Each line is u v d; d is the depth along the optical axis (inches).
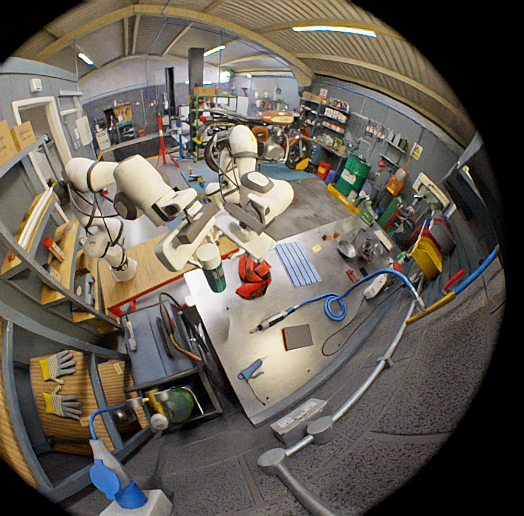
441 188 39.46
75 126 56.98
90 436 11.24
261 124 61.56
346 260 35.53
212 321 26.97
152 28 45.39
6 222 18.23
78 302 32.27
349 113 82.00
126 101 164.59
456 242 9.14
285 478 3.93
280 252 35.74
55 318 31.23
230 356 23.72
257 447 10.49
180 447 14.77
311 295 30.02
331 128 104.34
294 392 19.72
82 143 69.90
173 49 104.07
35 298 25.32
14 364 11.96
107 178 17.08
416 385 4.24
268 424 14.69
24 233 20.21
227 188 36.84
